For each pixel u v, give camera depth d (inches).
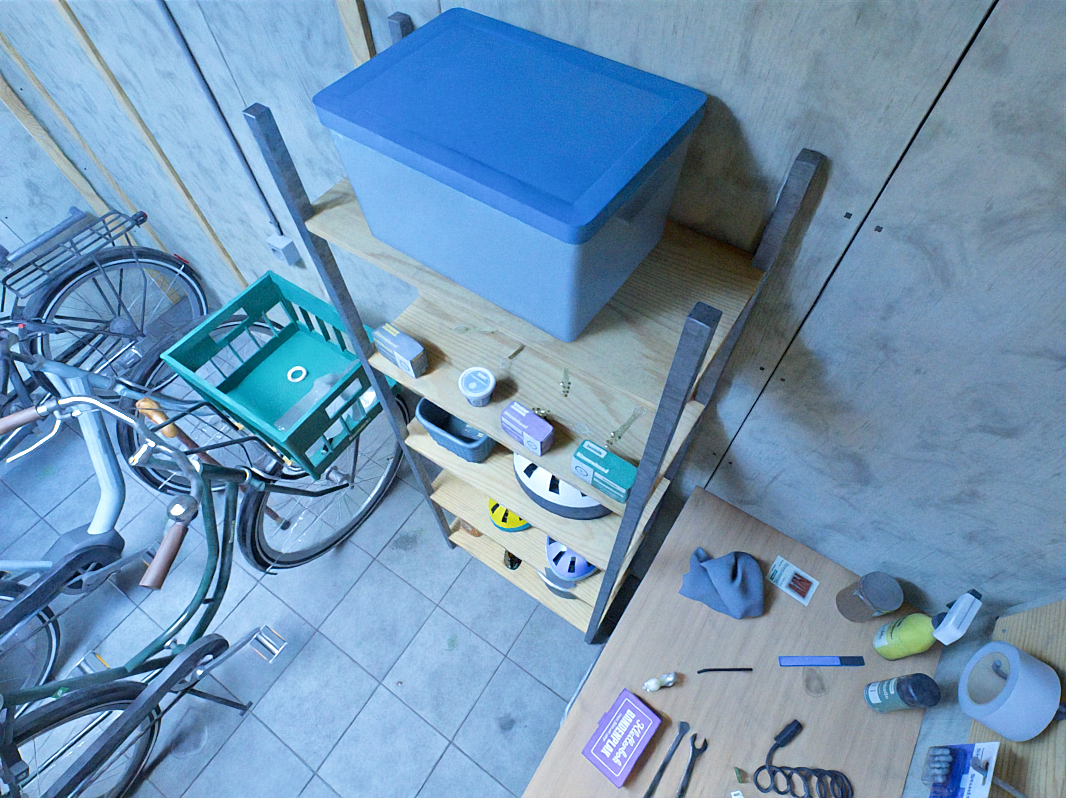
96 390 91.36
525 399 41.74
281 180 30.32
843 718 42.27
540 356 43.76
